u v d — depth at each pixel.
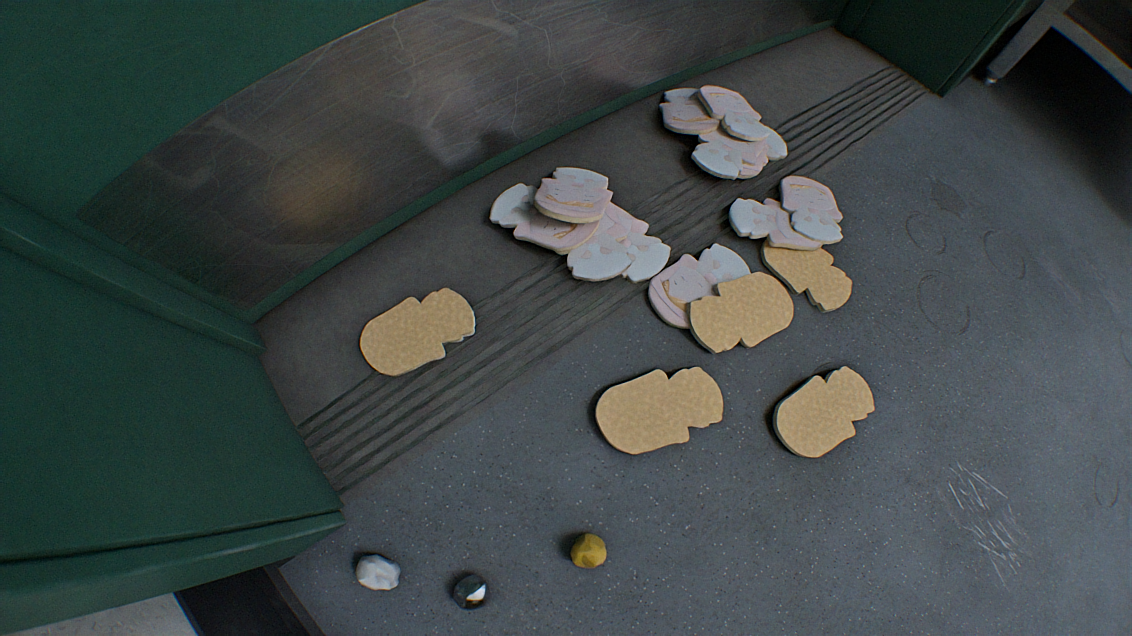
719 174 0.392
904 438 0.318
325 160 0.266
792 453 0.316
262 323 0.356
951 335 0.352
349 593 0.275
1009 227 0.404
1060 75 0.590
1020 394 0.328
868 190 0.413
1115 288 0.377
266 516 0.207
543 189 0.361
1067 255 0.393
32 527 0.077
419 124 0.295
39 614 0.075
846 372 0.330
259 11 0.153
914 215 0.403
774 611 0.271
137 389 0.173
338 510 0.299
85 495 0.106
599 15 0.296
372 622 0.268
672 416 0.319
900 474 0.306
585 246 0.363
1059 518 0.278
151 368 0.194
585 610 0.276
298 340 0.350
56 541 0.083
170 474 0.160
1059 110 0.526
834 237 0.360
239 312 0.324
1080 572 0.252
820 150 0.432
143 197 0.186
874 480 0.306
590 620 0.273
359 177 0.301
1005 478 0.298
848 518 0.295
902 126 0.458
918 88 0.495
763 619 0.269
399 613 0.271
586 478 0.312
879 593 0.270
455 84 0.282
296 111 0.219
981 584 0.263
